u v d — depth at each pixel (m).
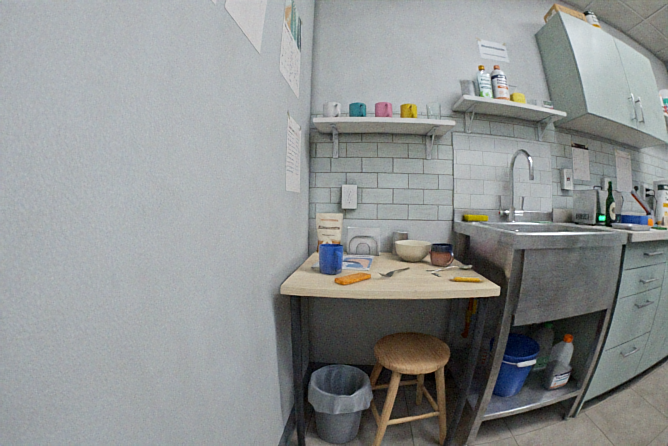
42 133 0.139
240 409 0.525
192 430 0.331
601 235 0.645
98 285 0.214
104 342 0.209
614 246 0.641
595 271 0.658
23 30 0.080
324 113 1.216
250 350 0.621
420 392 1.083
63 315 0.162
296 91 1.035
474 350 0.736
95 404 0.169
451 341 1.257
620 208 0.882
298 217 1.150
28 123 0.121
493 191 1.251
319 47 1.327
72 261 0.182
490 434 0.799
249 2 0.514
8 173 0.107
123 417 0.202
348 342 1.382
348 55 1.311
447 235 1.297
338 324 1.383
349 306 1.372
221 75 0.457
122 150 0.248
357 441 0.891
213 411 0.410
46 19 0.100
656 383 0.502
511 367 0.807
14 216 0.116
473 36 1.216
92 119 0.197
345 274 0.911
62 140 0.164
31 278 0.131
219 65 0.443
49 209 0.156
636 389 0.587
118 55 0.211
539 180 1.211
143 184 0.290
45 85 0.129
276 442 0.753
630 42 0.974
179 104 0.346
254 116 0.639
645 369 0.604
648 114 0.774
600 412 0.616
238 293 0.573
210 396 0.411
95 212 0.215
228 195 0.529
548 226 1.128
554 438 0.623
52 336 0.143
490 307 1.282
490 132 1.244
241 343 0.572
